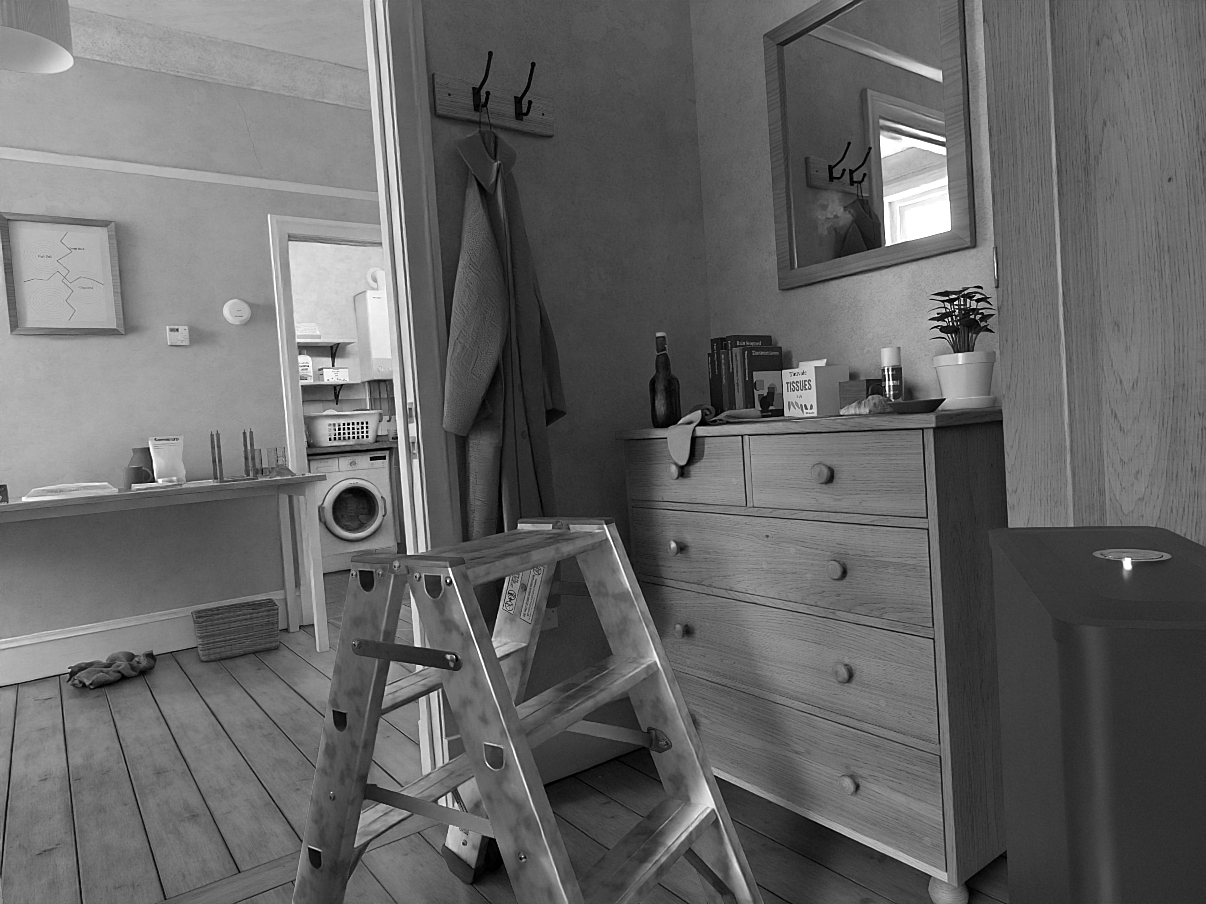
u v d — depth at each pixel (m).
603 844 1.735
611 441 2.198
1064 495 1.077
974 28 1.702
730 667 1.773
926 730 1.382
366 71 4.110
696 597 1.848
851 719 1.514
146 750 2.473
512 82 2.020
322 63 3.978
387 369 6.093
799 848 1.665
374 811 1.358
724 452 1.734
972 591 1.400
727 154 2.316
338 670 1.187
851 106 1.944
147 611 3.621
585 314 2.149
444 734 1.879
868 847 1.651
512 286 1.868
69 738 2.628
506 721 1.011
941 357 1.605
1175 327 0.958
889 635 1.428
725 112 2.309
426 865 1.700
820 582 1.547
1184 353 0.953
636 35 2.267
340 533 5.505
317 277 6.073
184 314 3.725
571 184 2.126
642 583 2.012
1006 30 1.090
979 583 1.414
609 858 1.162
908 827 1.428
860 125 1.927
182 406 3.715
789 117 2.100
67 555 3.442
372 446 5.645
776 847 1.675
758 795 1.907
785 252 2.128
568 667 2.103
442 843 1.787
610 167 2.206
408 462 1.892
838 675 1.489
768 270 2.224
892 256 1.869
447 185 1.908
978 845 1.402
